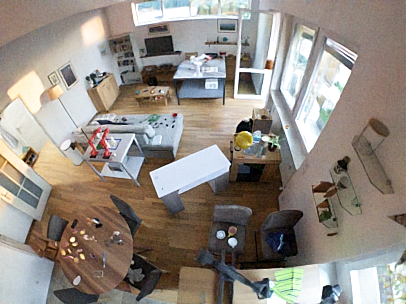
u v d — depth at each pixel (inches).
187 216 102.20
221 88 185.07
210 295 42.81
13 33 38.79
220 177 96.06
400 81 20.80
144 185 116.84
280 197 100.90
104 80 163.84
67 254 56.28
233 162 96.06
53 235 60.81
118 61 198.36
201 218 101.30
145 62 209.88
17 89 71.33
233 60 188.30
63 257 52.99
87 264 55.05
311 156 65.60
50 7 36.75
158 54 193.69
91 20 130.28
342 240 38.62
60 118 122.29
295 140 92.07
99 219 70.22
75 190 112.04
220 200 109.14
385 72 24.64
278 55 106.92
